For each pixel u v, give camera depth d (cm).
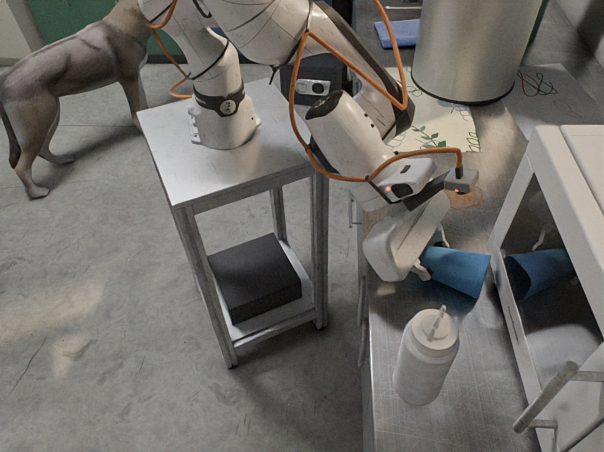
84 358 169.9
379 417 63.6
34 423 155.0
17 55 302.8
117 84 294.9
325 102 68.2
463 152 100.2
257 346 170.7
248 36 62.2
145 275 194.0
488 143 101.9
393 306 75.2
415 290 77.1
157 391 160.7
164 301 185.1
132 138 257.0
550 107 109.9
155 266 197.0
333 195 222.2
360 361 91.4
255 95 131.3
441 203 78.6
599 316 46.7
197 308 182.4
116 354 170.5
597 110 108.5
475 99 110.9
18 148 214.2
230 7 59.6
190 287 189.2
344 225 209.1
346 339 171.5
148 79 297.8
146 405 157.6
